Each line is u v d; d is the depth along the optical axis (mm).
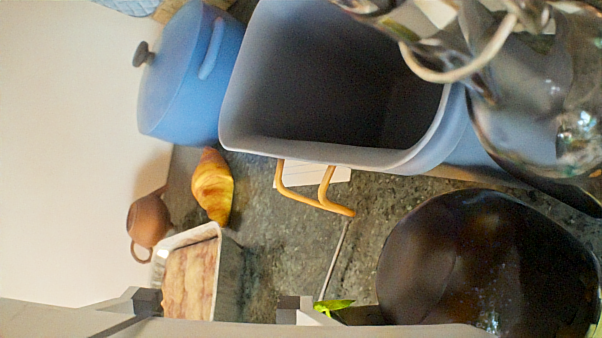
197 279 563
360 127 405
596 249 244
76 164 755
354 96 400
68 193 736
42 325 137
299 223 487
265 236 531
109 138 800
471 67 99
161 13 879
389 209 392
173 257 643
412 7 89
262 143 304
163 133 661
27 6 748
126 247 776
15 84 714
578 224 258
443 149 200
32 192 699
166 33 672
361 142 407
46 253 692
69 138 756
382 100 415
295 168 518
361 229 412
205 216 671
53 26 773
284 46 370
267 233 529
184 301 578
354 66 401
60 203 724
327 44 386
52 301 679
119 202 787
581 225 256
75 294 704
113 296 742
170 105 618
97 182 771
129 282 765
